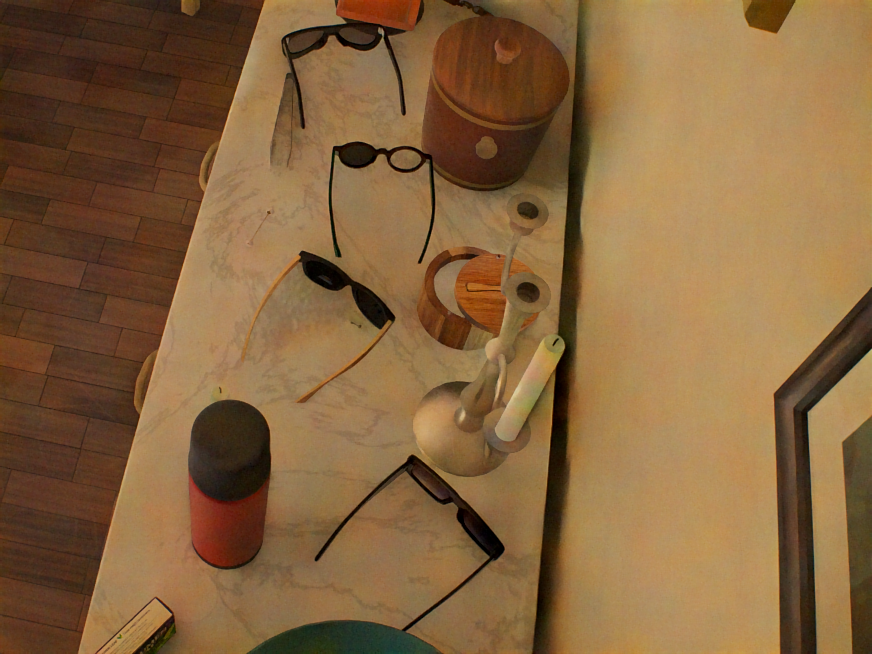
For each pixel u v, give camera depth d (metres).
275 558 1.162
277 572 1.154
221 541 1.067
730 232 0.868
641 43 1.301
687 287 0.953
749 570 0.701
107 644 1.013
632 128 1.270
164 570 1.133
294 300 1.326
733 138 0.901
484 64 1.337
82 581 1.961
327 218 1.395
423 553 1.194
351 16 1.557
